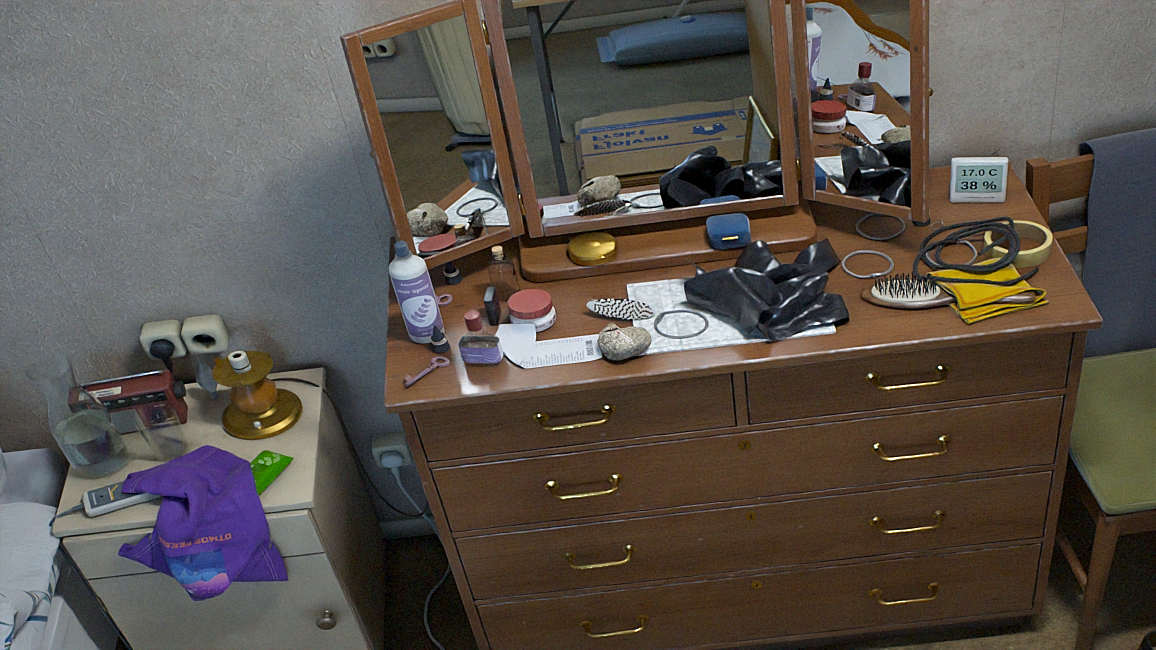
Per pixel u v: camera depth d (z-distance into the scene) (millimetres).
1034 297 2067
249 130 2297
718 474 2279
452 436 2188
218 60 2201
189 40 2173
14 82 2212
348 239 2468
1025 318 2066
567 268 2264
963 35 2225
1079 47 2249
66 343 2616
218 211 2412
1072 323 2047
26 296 2530
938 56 2251
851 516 2371
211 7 2134
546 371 2117
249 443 2525
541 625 2558
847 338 2084
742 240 2230
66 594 2584
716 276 2108
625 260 2259
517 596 2492
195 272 2507
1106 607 2676
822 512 2360
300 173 2363
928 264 2180
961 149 2385
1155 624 2632
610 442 2213
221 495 2413
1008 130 2360
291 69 2218
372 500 2974
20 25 2141
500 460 2236
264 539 2428
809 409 2178
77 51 2178
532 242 2328
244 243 2465
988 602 2566
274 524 2417
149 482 2424
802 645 2691
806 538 2409
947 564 2479
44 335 2599
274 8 2140
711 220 2248
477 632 2565
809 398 2161
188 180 2363
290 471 2455
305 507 2403
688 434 2207
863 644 2686
